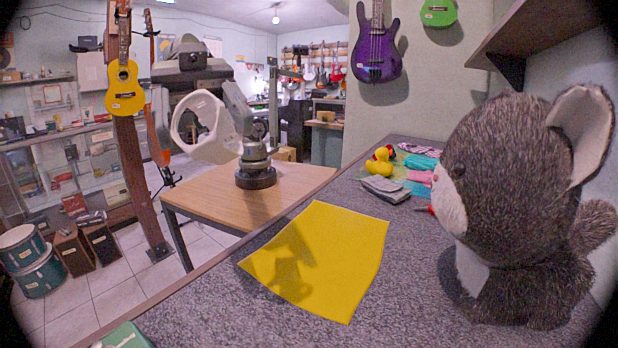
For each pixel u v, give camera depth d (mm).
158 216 1563
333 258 267
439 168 179
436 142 1052
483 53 522
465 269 173
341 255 273
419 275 229
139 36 2571
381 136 1287
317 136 1630
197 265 1125
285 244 292
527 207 94
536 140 95
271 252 274
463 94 943
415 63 1041
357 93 1292
